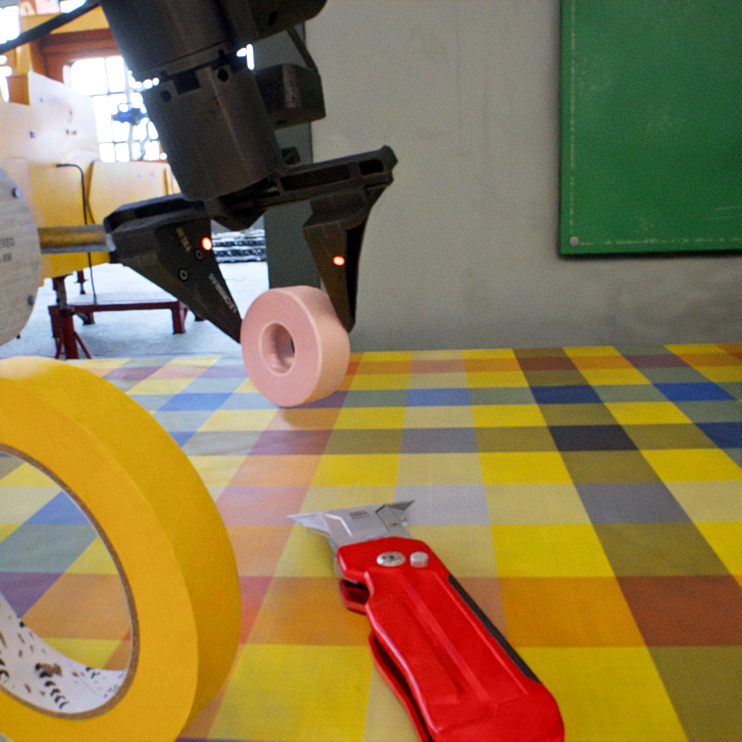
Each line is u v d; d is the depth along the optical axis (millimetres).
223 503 372
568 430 454
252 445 455
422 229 786
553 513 343
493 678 200
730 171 726
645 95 716
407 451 432
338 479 396
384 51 744
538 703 188
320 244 355
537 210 770
